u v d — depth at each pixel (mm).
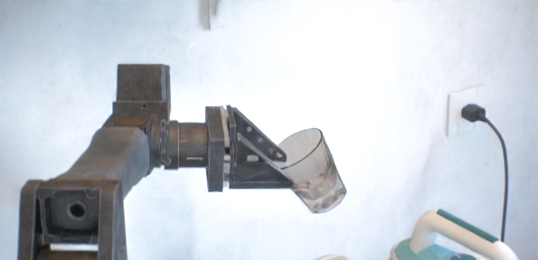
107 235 757
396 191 1613
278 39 1361
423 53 1526
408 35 1494
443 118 1608
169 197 1362
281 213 1490
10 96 1172
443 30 1531
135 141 924
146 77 1048
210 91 1331
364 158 1543
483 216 1768
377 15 1444
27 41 1158
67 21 1176
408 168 1608
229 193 1418
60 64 1193
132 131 939
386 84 1508
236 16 1308
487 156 1709
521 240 1863
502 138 1556
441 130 1617
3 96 1167
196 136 1064
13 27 1141
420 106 1568
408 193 1631
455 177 1683
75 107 1227
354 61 1453
